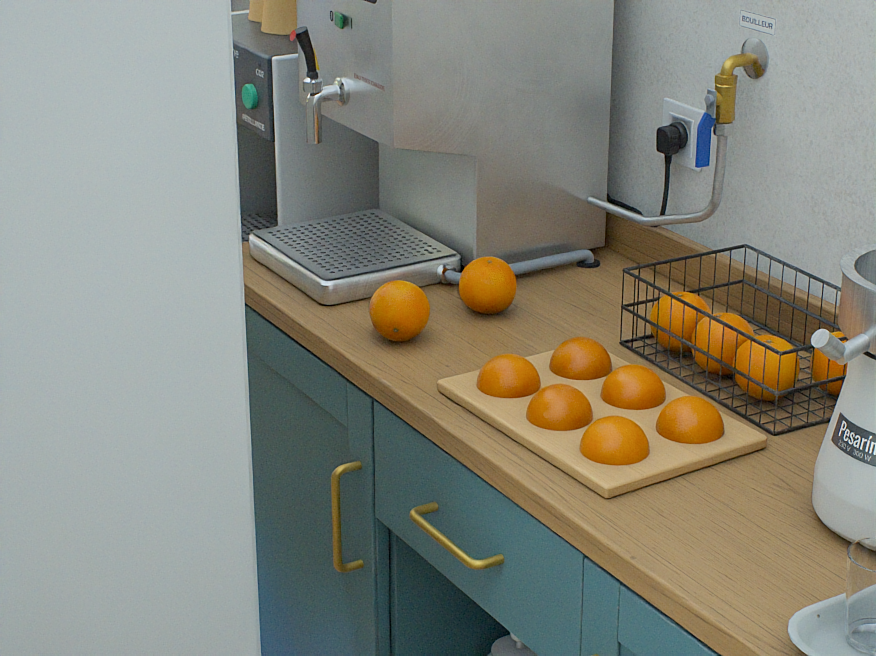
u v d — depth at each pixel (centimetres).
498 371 193.1
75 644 157.5
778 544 164.9
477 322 217.9
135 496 155.9
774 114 213.4
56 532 152.6
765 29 211.6
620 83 240.0
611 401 190.8
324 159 254.5
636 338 211.9
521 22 221.8
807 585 157.8
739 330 189.0
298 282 227.7
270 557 245.7
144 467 155.4
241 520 163.3
